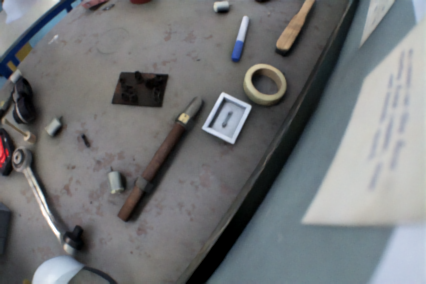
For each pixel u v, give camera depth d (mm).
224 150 412
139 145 405
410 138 79
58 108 415
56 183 372
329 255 96
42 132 398
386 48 162
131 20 491
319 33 518
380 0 249
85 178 380
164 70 452
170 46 471
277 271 138
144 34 478
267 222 247
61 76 438
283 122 422
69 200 366
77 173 382
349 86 240
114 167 391
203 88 444
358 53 270
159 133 413
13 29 470
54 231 324
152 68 452
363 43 265
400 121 94
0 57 437
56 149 391
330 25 534
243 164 407
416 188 60
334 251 94
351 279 68
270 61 475
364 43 259
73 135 401
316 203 152
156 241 360
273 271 144
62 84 432
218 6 490
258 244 222
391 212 69
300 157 293
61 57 453
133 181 386
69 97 424
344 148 160
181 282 269
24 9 478
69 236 316
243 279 186
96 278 330
